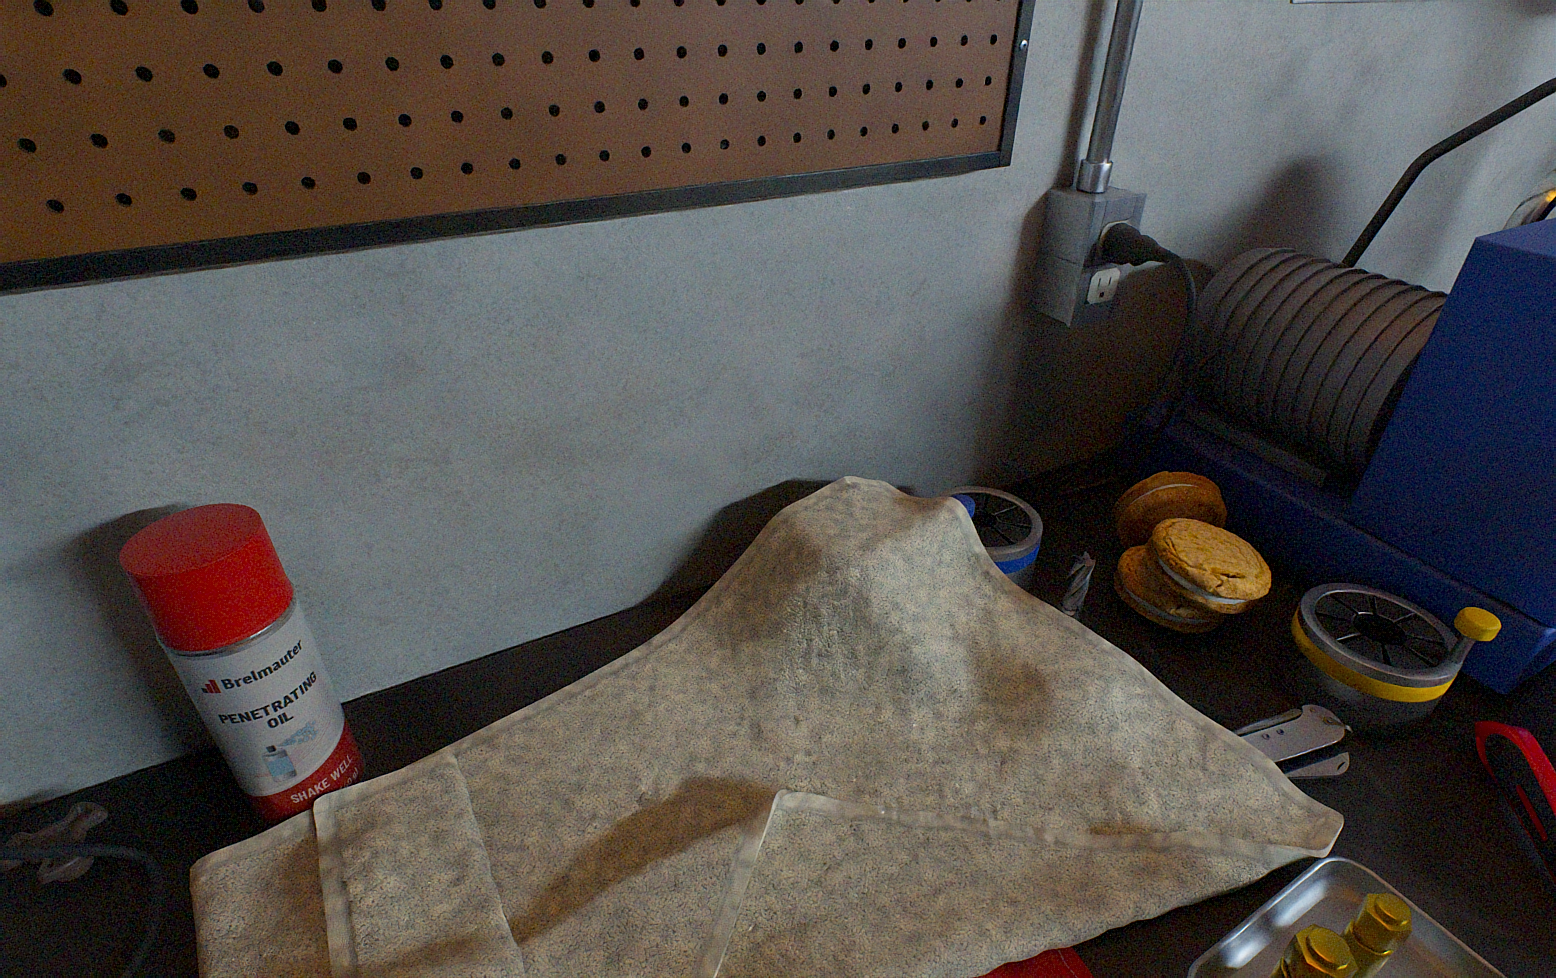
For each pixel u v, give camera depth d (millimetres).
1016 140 633
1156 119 694
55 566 454
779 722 563
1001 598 618
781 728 558
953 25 532
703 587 690
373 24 386
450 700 583
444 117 418
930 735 554
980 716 561
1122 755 526
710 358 594
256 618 423
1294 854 465
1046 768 528
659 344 568
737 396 622
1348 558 648
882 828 489
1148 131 696
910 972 411
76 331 408
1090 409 847
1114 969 431
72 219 367
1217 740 534
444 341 497
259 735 451
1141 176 718
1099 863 469
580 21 427
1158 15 641
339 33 381
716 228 547
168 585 392
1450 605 591
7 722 481
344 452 500
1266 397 706
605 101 452
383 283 465
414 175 446
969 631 593
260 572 421
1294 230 869
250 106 378
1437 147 727
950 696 568
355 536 529
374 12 384
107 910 453
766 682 584
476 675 603
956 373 725
